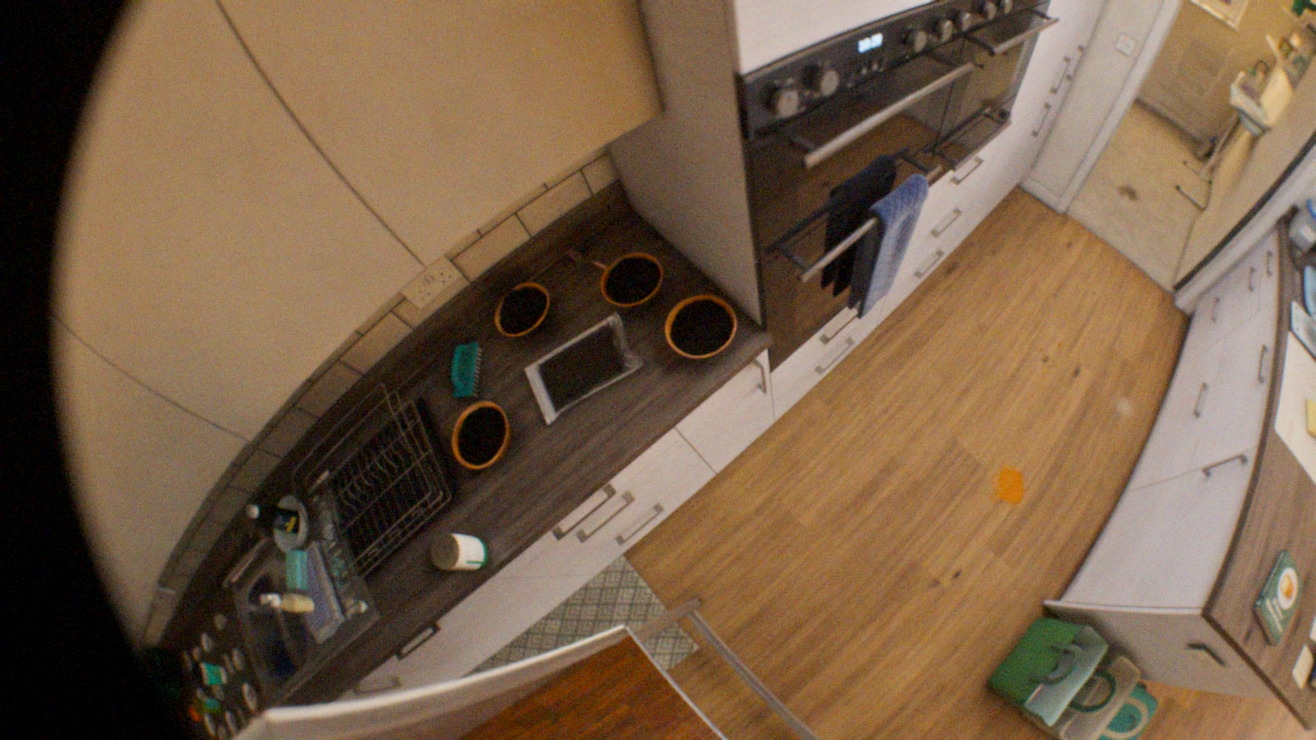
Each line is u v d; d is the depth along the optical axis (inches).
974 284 83.25
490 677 13.31
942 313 80.22
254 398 14.49
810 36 19.05
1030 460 64.77
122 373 6.17
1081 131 75.47
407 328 35.66
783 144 23.49
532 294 38.83
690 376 37.52
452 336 40.21
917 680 49.04
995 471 64.50
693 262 43.23
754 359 39.51
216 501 22.09
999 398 70.88
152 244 6.75
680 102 23.80
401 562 28.64
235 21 6.14
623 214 48.03
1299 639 16.11
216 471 13.04
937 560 58.28
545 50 17.93
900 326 79.27
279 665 21.54
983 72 39.38
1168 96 113.90
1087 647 41.53
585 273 43.95
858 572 58.42
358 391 33.78
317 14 8.95
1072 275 83.39
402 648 25.36
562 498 32.29
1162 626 29.45
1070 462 63.72
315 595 24.57
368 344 32.70
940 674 49.10
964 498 62.80
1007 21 32.32
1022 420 68.47
